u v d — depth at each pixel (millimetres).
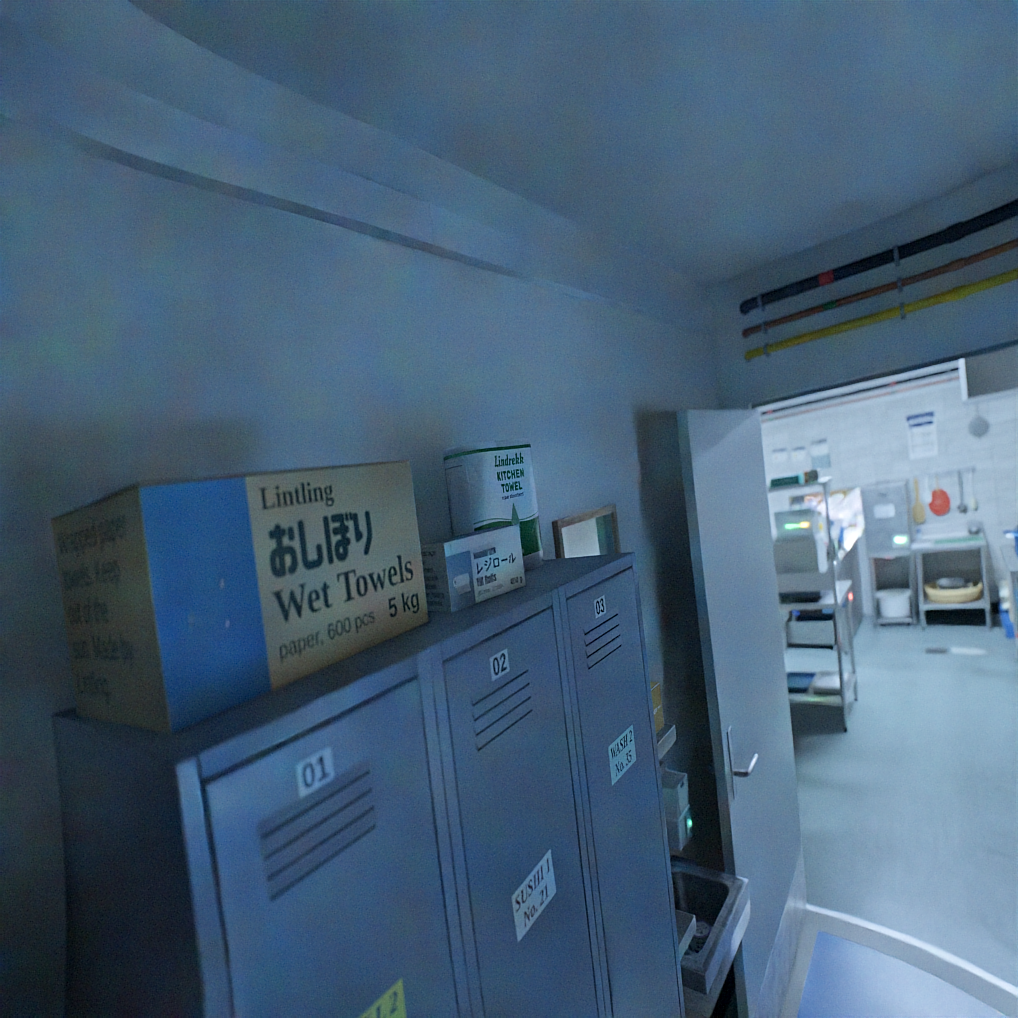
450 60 1128
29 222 790
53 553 773
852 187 2095
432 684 716
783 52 1287
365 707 635
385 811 646
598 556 1214
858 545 7329
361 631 769
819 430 7499
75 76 815
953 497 6640
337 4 952
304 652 696
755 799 2329
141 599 576
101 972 675
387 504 824
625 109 1394
